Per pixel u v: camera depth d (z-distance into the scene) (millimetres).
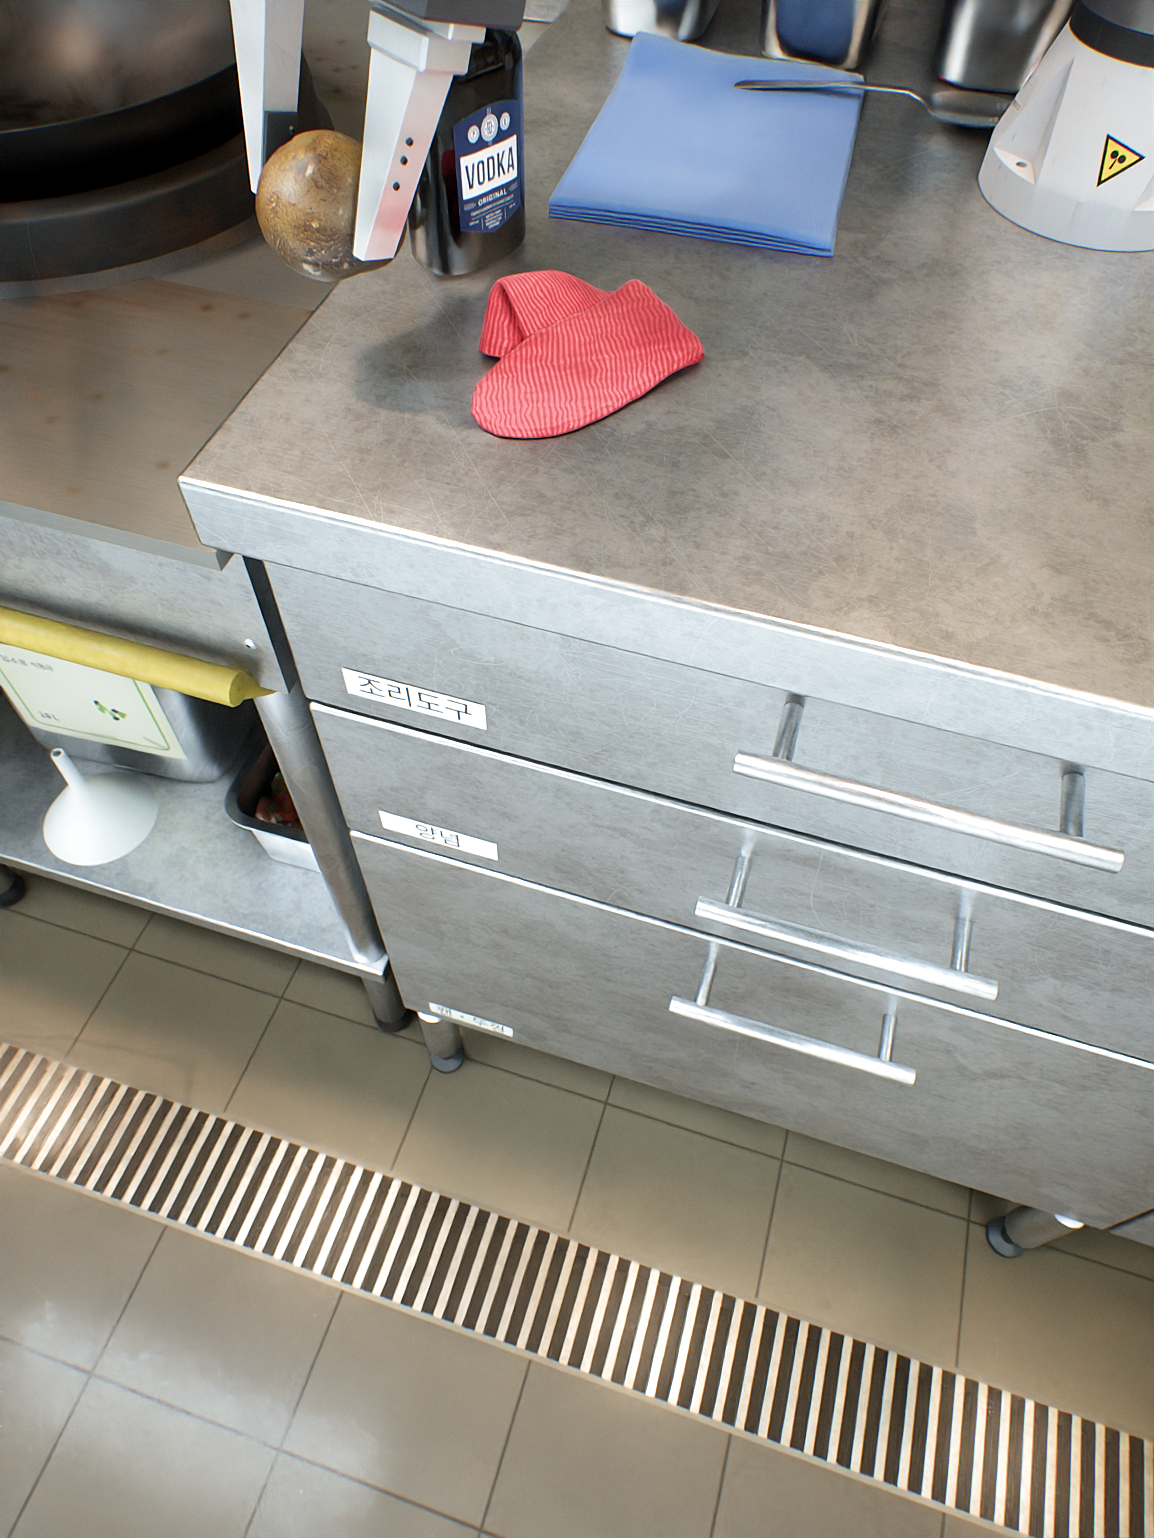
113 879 1057
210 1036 1162
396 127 367
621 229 560
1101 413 473
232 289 617
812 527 425
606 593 409
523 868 691
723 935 679
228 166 625
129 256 616
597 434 458
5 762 1138
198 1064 1143
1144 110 512
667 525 424
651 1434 952
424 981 933
